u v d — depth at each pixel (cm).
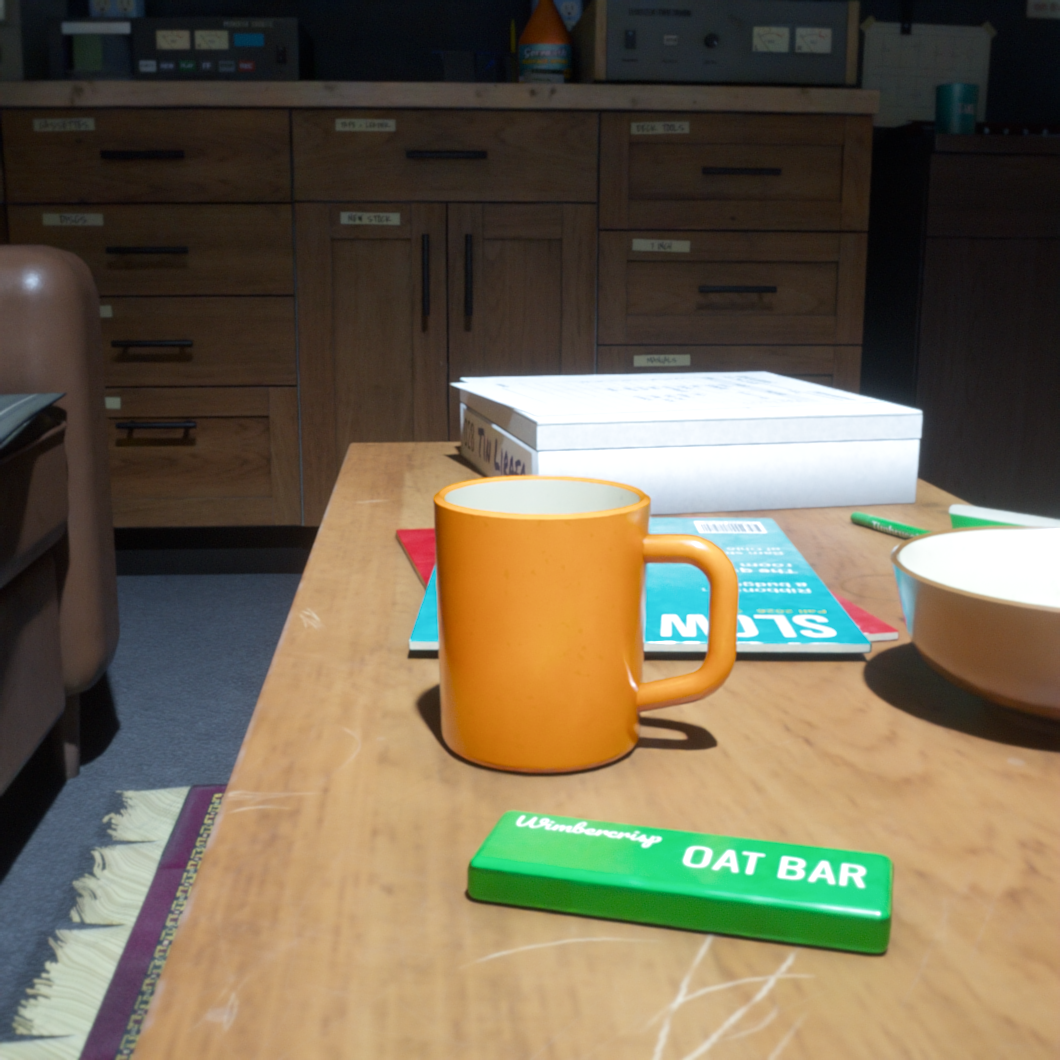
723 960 35.9
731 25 229.1
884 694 57.0
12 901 124.9
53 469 128.2
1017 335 255.8
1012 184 249.6
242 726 170.6
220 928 37.4
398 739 51.7
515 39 280.7
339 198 227.5
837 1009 33.6
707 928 37.1
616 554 47.0
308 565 79.1
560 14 275.0
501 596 46.7
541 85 223.7
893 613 69.3
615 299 234.7
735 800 46.2
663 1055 31.7
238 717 173.8
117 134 222.6
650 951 36.4
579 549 46.2
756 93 226.6
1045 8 287.0
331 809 45.3
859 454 96.1
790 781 47.8
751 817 44.8
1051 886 39.9
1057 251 252.9
